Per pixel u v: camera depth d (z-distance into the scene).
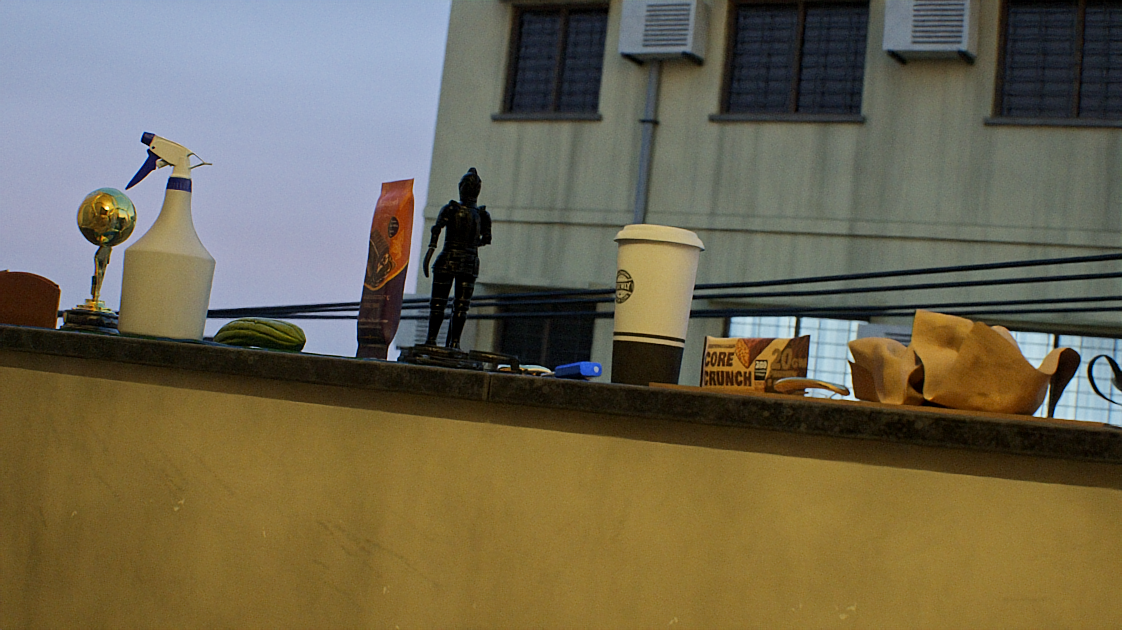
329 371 1.798
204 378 1.913
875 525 1.499
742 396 1.557
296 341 1.926
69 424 2.016
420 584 1.734
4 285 2.309
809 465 1.537
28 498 2.040
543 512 1.671
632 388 1.614
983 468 1.455
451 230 1.919
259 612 1.836
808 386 1.558
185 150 2.056
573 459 1.660
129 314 2.009
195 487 1.902
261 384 1.869
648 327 1.768
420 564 1.736
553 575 1.657
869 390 1.594
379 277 1.849
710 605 1.570
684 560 1.589
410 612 1.736
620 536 1.625
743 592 1.555
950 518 1.465
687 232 1.784
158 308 2.000
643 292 1.770
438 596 1.721
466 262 1.917
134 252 2.012
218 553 1.874
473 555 1.706
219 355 1.878
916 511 1.481
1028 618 1.419
